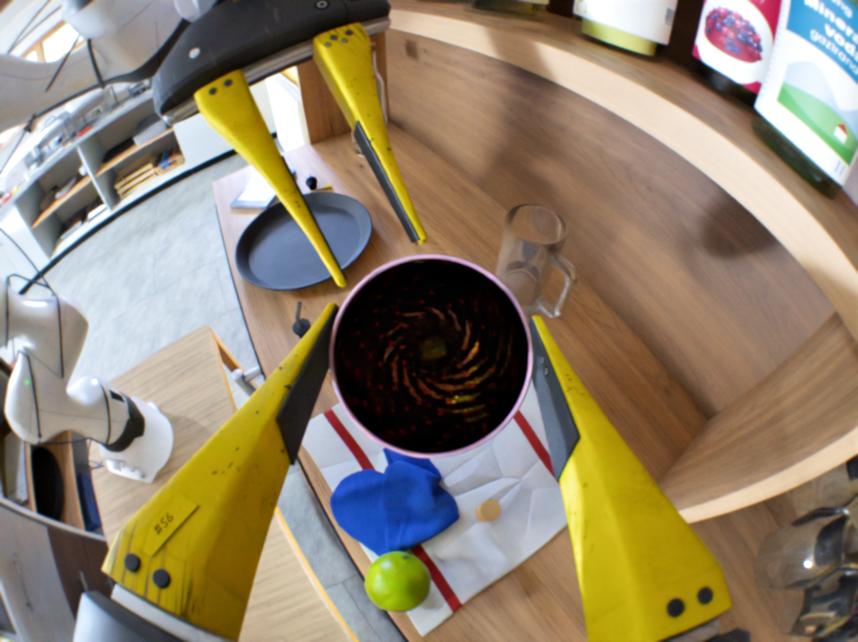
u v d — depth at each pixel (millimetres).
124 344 1522
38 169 1299
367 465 419
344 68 148
